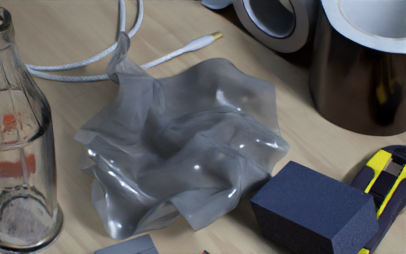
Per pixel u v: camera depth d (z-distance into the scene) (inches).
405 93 32.67
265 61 36.48
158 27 37.50
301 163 33.38
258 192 30.61
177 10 38.16
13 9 37.96
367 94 32.80
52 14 37.83
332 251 28.85
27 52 36.45
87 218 31.64
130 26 37.50
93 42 36.88
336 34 31.93
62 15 37.80
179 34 37.29
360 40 31.56
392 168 32.96
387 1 34.48
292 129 34.36
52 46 36.69
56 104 34.80
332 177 33.02
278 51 36.58
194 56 36.55
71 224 31.47
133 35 37.18
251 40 37.19
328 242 28.68
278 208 29.90
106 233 31.28
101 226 31.45
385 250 31.15
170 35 37.24
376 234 30.76
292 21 36.88
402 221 31.90
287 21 36.92
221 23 37.75
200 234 31.37
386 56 31.42
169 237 31.26
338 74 32.90
